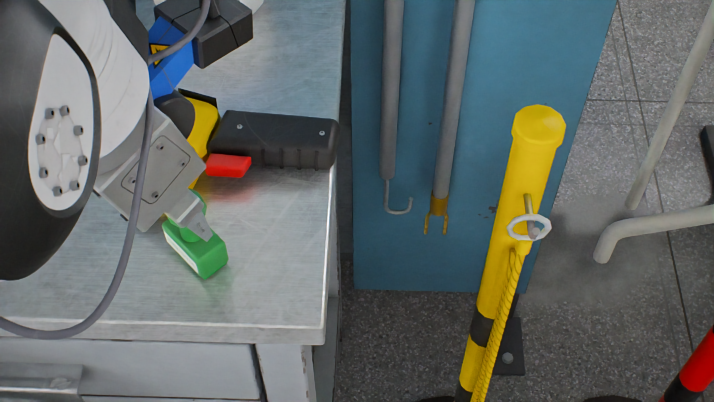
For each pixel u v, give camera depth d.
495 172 1.199
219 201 0.685
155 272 0.646
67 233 0.341
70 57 0.345
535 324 1.573
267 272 0.647
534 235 0.708
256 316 0.625
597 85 1.925
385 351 1.539
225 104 0.746
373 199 1.260
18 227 0.309
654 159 1.569
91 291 0.636
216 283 0.641
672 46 1.999
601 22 0.970
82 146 0.345
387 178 1.138
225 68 0.771
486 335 0.972
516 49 1.007
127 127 0.439
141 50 0.451
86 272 0.646
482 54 1.015
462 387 1.107
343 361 1.528
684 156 1.807
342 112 1.218
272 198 0.687
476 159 1.177
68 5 0.374
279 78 0.764
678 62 1.969
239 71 0.769
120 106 0.427
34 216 0.313
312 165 0.694
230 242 0.662
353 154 1.175
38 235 0.320
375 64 1.034
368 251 1.376
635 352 1.541
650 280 1.629
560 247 1.671
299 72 0.769
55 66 0.330
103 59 0.405
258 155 0.687
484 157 1.173
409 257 1.387
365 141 1.152
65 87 0.335
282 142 0.681
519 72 1.038
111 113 0.424
